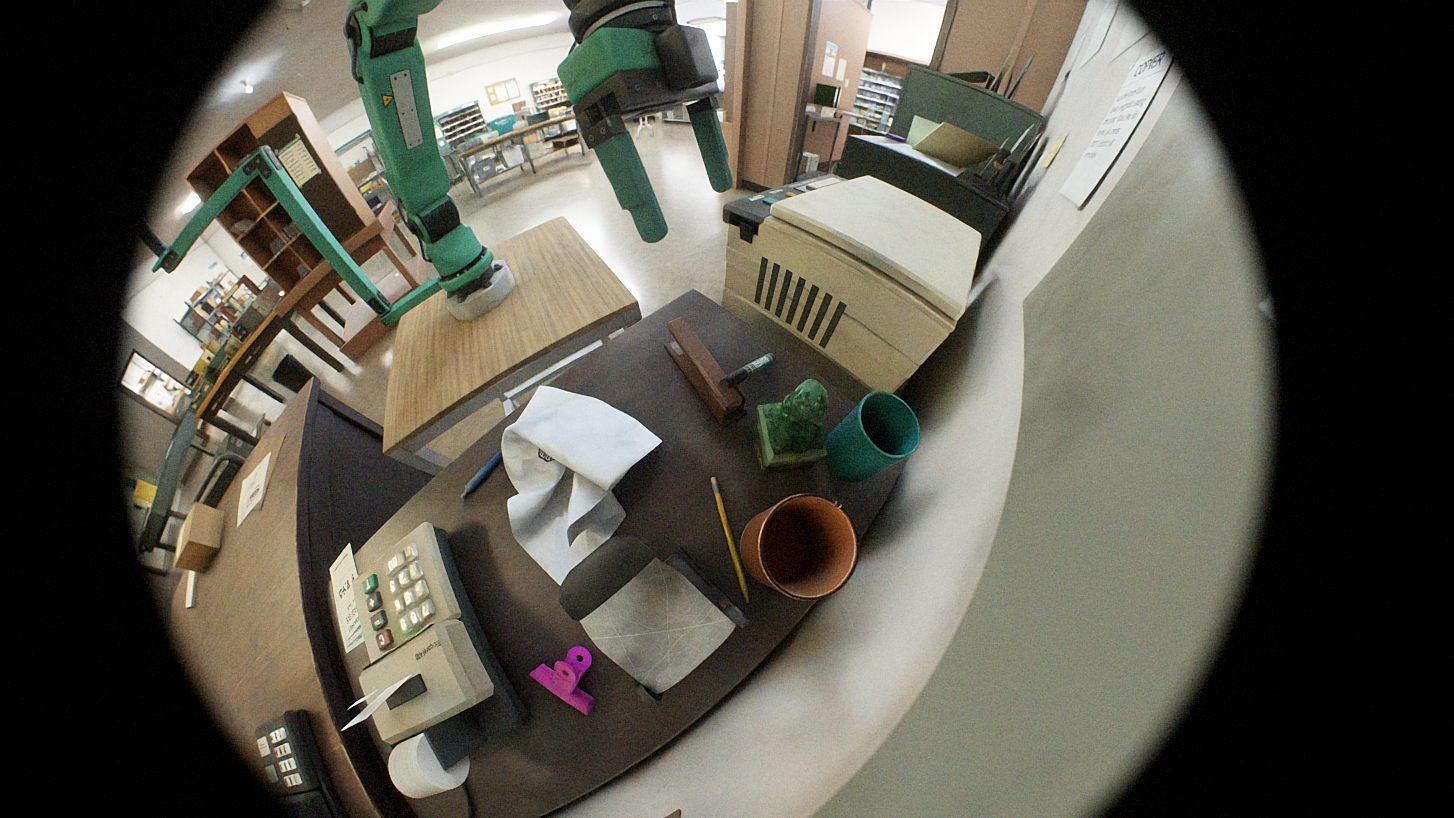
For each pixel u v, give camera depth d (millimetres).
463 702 134
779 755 110
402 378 423
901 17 1642
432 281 451
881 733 79
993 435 200
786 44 1235
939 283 309
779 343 637
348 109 1877
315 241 216
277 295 837
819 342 538
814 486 323
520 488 317
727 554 286
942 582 143
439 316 517
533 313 492
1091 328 51
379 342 1588
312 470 316
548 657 220
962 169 663
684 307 487
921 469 315
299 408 347
